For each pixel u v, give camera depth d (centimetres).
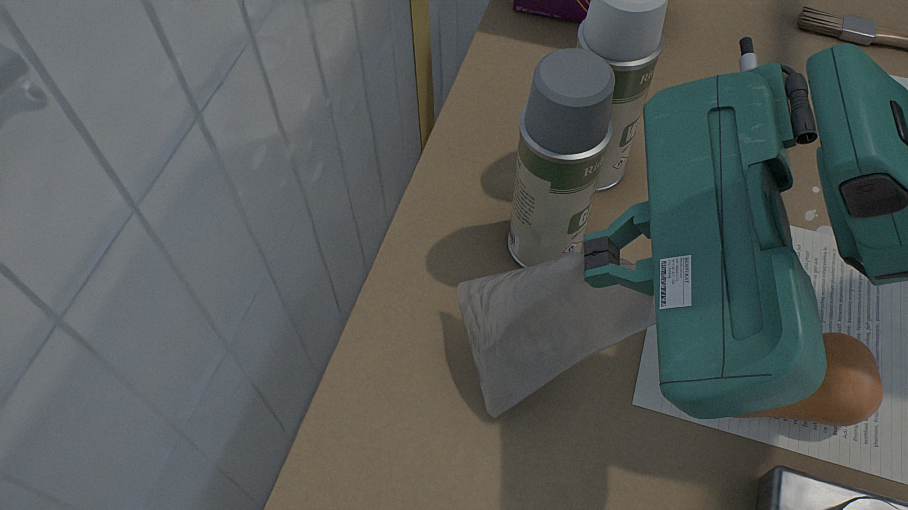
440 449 53.9
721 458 53.3
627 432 54.4
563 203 52.9
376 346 58.4
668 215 40.1
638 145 69.3
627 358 57.6
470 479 52.7
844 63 30.1
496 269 62.1
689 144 41.3
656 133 42.9
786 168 39.5
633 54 52.6
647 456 53.4
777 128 39.3
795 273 33.8
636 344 58.2
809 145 69.1
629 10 49.6
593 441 54.1
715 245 37.7
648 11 49.7
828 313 59.4
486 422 54.9
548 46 76.8
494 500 51.9
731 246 37.4
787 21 78.4
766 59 75.4
